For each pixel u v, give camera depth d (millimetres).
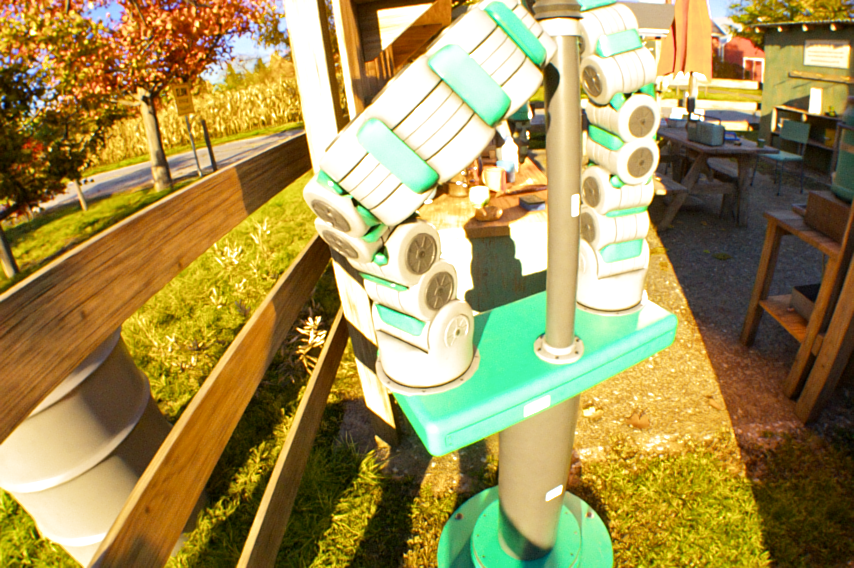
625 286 803
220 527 1367
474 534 1158
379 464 1615
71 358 486
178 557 1224
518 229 1357
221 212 922
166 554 601
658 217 3617
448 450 656
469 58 352
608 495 1333
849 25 3648
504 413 670
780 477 1211
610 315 823
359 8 1157
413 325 656
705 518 1167
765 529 1061
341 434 1783
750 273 2532
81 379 949
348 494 1493
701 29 2954
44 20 3832
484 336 817
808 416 1358
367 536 1322
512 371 715
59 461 911
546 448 825
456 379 715
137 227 642
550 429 799
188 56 7562
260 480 1549
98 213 7355
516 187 1687
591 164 774
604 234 769
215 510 1421
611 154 698
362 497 1465
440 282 645
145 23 5803
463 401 665
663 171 5075
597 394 1801
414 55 2600
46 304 451
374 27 1184
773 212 1610
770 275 1702
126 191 9822
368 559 1237
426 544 1271
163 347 2544
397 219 439
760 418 1479
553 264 659
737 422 1494
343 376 2112
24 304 416
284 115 22266
